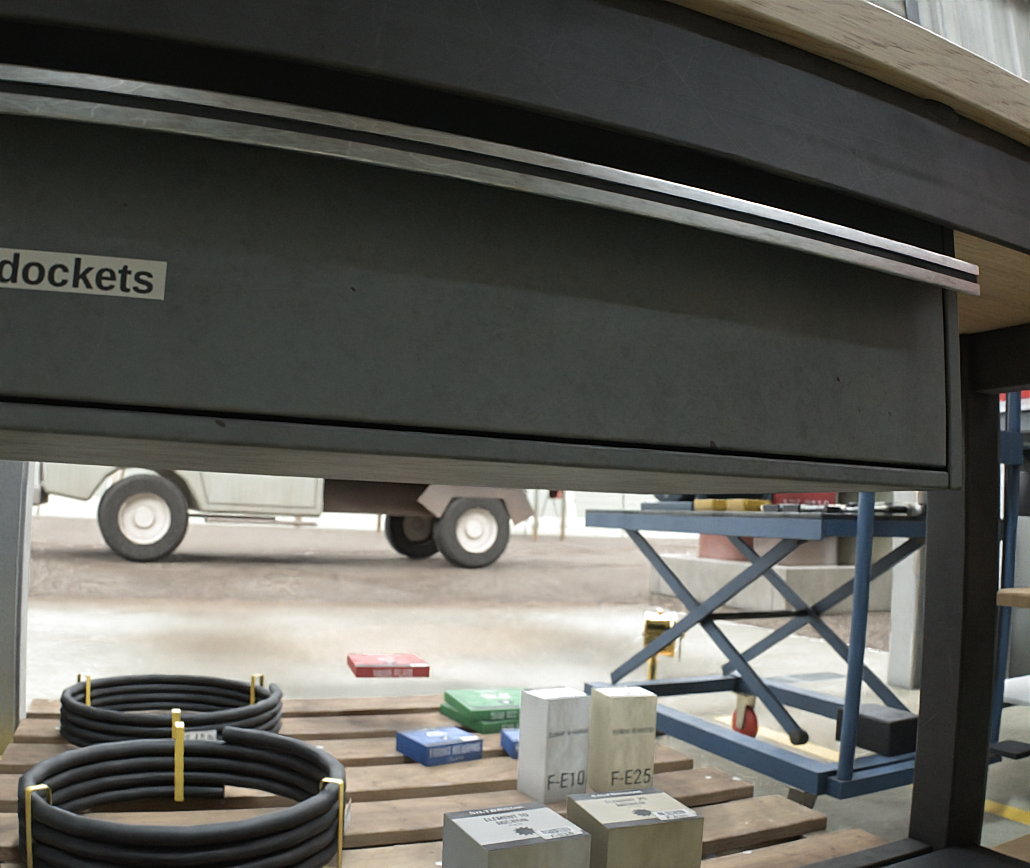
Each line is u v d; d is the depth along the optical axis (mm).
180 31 274
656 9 353
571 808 638
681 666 3307
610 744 1270
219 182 306
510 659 3368
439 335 337
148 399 293
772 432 398
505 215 351
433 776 1352
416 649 3516
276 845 861
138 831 798
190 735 1301
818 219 386
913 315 443
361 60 299
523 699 1307
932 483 441
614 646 3791
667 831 588
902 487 439
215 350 303
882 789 1326
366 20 301
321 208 321
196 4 277
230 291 306
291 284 315
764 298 402
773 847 1060
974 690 922
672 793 1294
